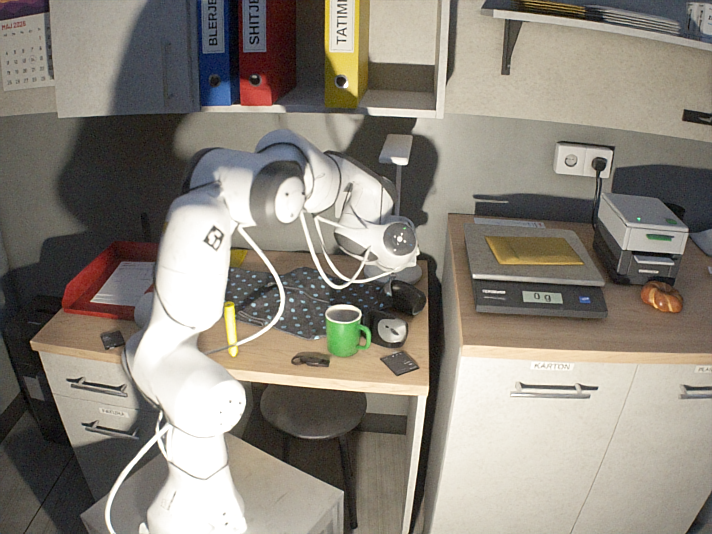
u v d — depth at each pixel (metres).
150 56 1.239
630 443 1.148
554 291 1.156
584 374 1.075
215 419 0.787
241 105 1.277
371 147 1.604
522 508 1.270
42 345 1.272
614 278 1.263
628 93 1.441
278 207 0.804
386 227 1.140
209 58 1.232
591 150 1.489
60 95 1.300
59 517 1.591
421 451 1.993
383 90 1.501
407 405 2.007
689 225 1.588
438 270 1.754
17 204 1.815
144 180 1.723
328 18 1.168
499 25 1.409
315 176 0.941
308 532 0.988
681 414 1.100
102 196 1.764
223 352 1.281
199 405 0.779
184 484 0.916
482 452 1.193
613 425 1.128
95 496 1.566
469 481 1.239
